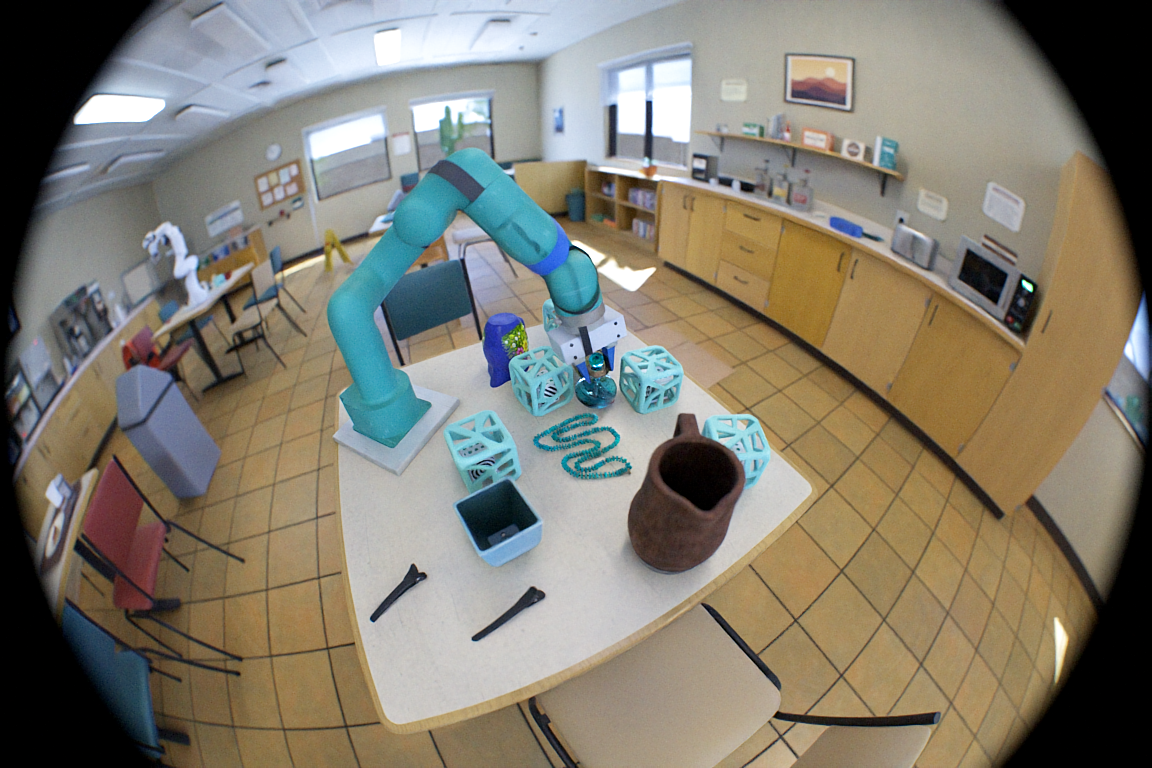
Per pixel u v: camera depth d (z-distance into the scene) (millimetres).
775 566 1064
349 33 1786
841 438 1527
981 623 523
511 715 713
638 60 2857
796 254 1912
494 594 402
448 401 679
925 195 1225
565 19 2655
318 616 875
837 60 1227
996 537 795
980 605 591
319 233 4913
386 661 308
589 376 624
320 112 3623
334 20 1392
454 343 2291
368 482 537
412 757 544
